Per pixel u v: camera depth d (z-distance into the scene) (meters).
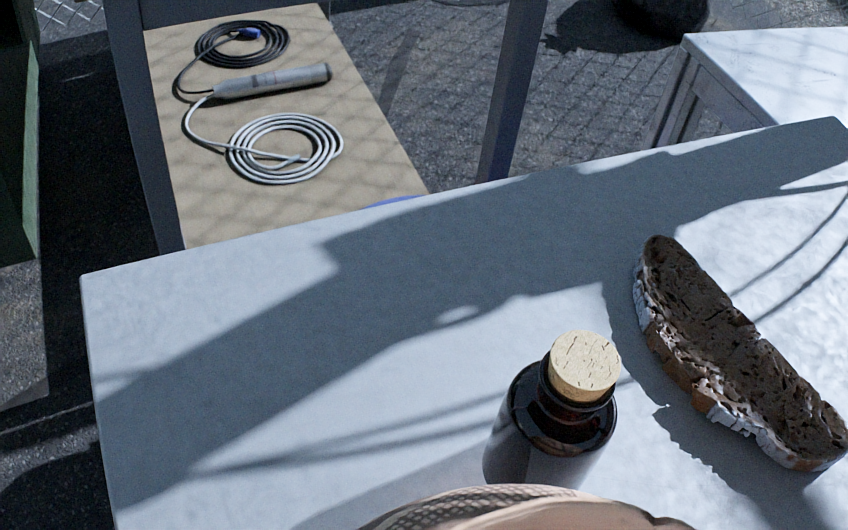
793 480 0.351
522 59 1.003
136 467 0.325
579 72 1.980
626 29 2.189
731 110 0.741
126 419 0.341
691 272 0.427
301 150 1.382
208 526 0.310
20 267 1.337
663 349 0.389
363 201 1.304
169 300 0.392
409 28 2.048
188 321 0.384
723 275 0.446
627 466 0.351
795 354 0.408
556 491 0.220
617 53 2.078
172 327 0.380
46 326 1.252
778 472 0.354
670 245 0.438
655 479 0.347
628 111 1.877
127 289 0.394
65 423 1.129
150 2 0.727
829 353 0.411
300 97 1.496
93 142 1.602
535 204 0.472
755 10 2.443
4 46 0.986
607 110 1.868
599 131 1.801
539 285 0.426
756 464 0.356
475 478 0.340
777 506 0.340
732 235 0.472
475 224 0.454
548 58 2.012
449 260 0.432
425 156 1.665
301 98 1.494
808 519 0.335
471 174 1.639
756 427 0.352
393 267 0.424
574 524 0.184
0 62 1.189
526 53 0.997
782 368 0.383
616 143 1.775
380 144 1.415
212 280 0.405
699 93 0.783
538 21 0.960
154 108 0.826
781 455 0.345
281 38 1.637
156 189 0.919
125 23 0.727
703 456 0.358
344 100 1.502
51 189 1.488
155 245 1.410
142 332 0.376
